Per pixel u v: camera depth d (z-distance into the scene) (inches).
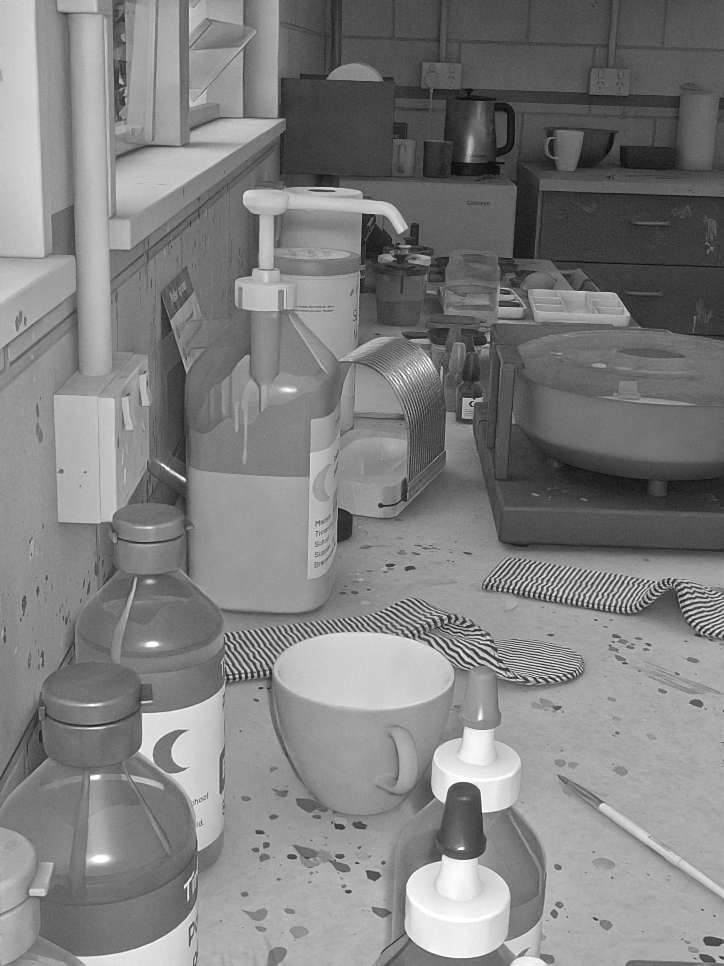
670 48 158.80
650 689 35.61
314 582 39.21
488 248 142.28
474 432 57.37
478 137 148.78
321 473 38.28
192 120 74.02
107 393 30.50
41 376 28.96
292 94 95.09
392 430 59.26
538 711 34.19
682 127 157.39
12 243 27.46
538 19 158.03
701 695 35.37
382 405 62.25
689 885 27.17
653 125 161.46
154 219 38.04
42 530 29.54
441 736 28.96
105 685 18.54
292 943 24.97
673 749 32.53
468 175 149.79
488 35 158.64
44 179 27.32
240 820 28.90
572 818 29.42
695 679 36.28
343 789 28.46
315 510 38.50
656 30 158.22
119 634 24.82
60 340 30.59
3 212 27.28
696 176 149.59
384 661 31.08
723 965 23.66
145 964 18.72
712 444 44.58
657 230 141.90
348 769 28.05
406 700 30.90
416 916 17.15
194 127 74.63
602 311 86.53
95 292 31.34
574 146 149.38
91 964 18.39
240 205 69.22
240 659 35.91
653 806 30.01
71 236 31.31
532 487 46.81
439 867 17.91
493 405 50.70
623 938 25.45
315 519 38.58
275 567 38.78
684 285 143.60
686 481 48.09
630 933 25.60
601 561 44.61
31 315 24.81
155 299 43.48
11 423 26.68
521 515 44.85
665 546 45.12
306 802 29.65
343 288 53.51
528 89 160.41
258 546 38.63
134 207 36.87
